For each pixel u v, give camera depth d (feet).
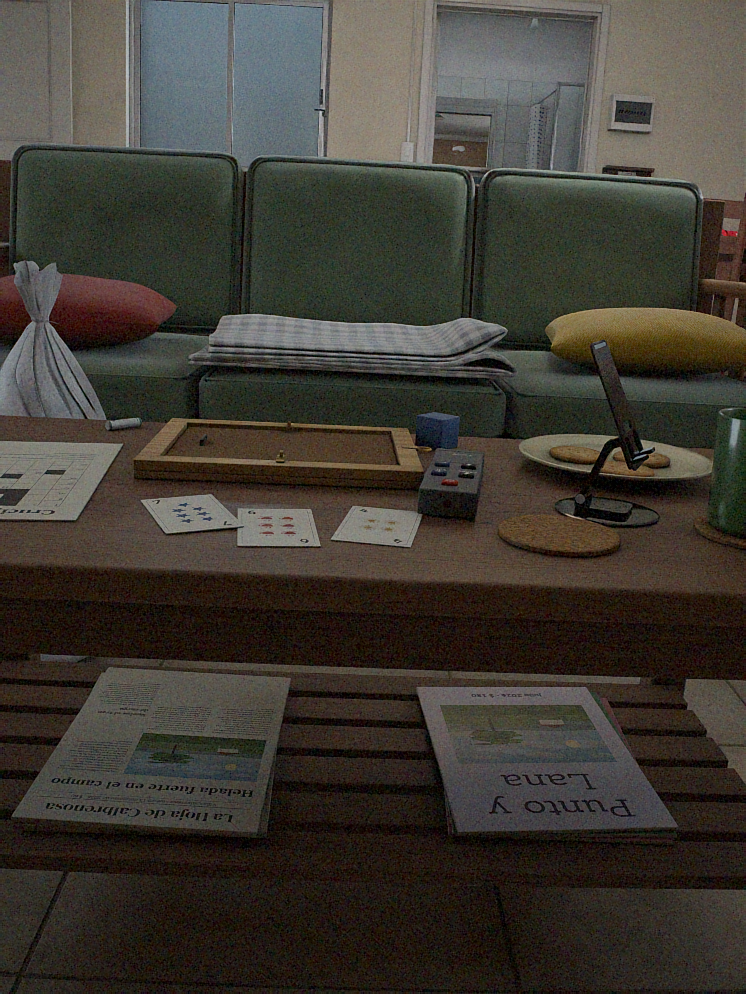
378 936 2.897
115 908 2.948
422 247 6.917
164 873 2.456
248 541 2.197
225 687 3.346
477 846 2.585
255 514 2.415
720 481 2.413
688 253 7.021
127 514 2.367
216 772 2.807
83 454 2.945
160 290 6.868
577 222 6.890
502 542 2.309
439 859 2.521
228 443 3.045
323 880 2.473
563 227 6.905
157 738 2.978
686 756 3.115
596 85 17.746
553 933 2.946
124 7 17.211
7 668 3.471
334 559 2.118
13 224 6.854
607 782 2.866
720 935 2.966
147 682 3.348
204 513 2.391
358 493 2.688
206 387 5.104
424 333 6.001
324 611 2.165
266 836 2.570
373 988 2.692
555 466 2.918
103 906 2.954
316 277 6.901
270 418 5.127
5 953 2.725
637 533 2.446
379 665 2.204
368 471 2.737
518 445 3.481
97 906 2.952
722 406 5.195
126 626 2.163
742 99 17.906
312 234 6.872
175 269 6.866
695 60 17.699
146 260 6.844
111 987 2.627
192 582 1.996
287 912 2.981
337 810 2.718
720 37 17.598
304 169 6.858
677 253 6.992
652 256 6.968
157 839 2.536
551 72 25.017
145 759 2.853
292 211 6.837
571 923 2.995
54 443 3.075
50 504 2.393
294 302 6.907
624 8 17.428
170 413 5.114
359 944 2.858
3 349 5.381
